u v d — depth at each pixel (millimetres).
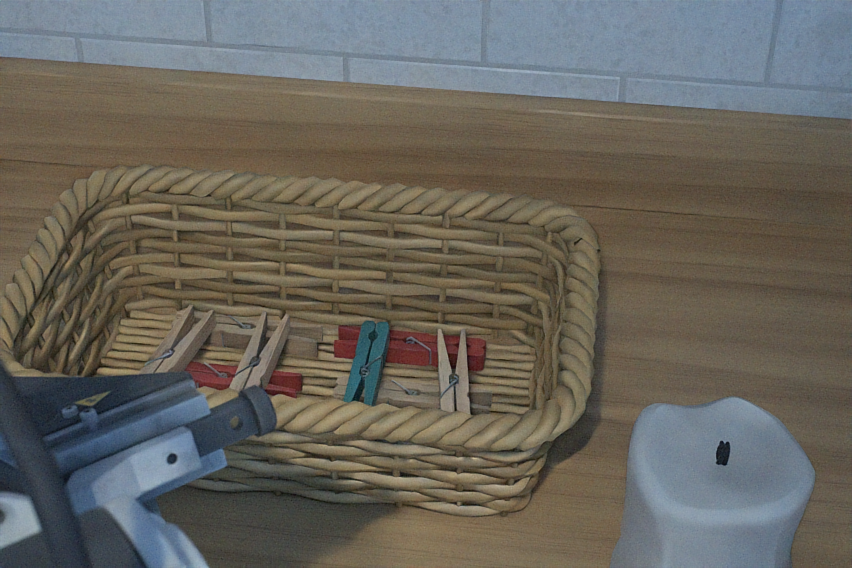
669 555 569
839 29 759
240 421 382
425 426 583
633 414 694
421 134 810
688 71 785
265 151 830
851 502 651
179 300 745
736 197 809
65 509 203
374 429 585
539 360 693
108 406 379
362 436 590
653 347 732
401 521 640
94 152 845
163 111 822
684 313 753
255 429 382
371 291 729
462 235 710
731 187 806
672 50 778
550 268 706
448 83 807
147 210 726
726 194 809
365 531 635
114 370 707
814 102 786
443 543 630
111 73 817
